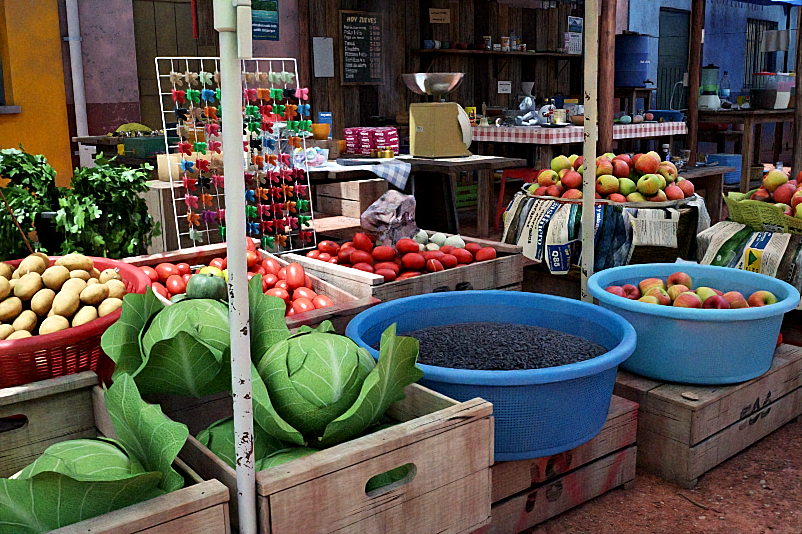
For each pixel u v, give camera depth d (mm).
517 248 2468
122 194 2170
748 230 2459
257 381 1249
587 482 1803
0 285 1560
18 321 1555
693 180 5445
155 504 1023
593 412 1624
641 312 1941
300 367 1286
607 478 1847
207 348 1377
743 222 2498
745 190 6449
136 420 1176
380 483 1297
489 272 2396
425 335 1795
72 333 1476
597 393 1614
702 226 2844
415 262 2306
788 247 2309
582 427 1612
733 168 5338
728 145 11653
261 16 6332
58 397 1493
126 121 5749
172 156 2491
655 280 2258
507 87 7983
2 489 961
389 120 6843
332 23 6497
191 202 2413
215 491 1056
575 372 1501
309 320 1891
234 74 952
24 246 2091
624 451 1873
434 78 3050
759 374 1996
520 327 1840
